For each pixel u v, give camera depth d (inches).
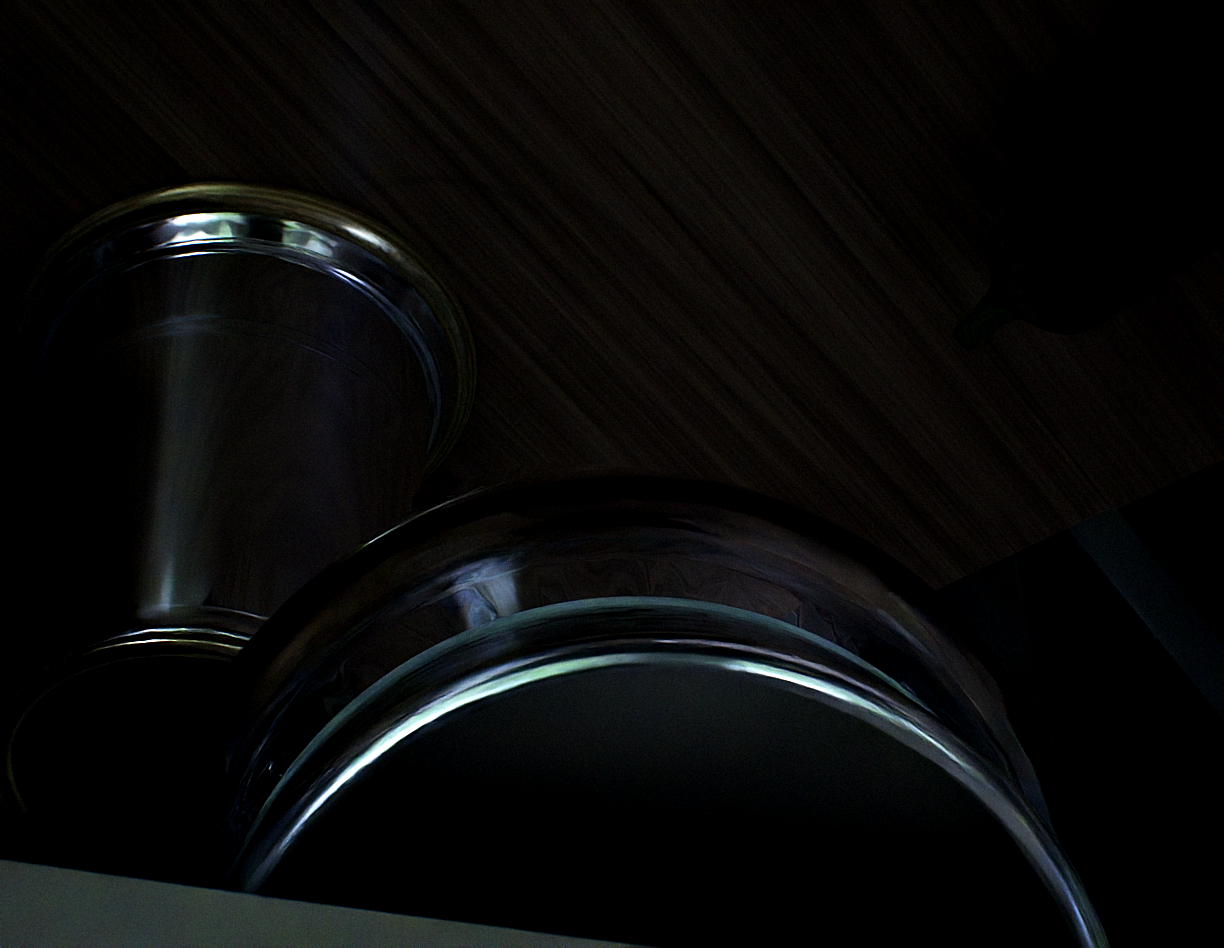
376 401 24.71
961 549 28.41
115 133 24.69
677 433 27.27
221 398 23.78
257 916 3.69
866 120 24.73
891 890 5.63
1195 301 26.20
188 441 23.45
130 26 23.90
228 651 21.93
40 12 23.78
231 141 24.78
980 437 27.36
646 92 24.49
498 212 25.38
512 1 23.81
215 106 24.51
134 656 21.93
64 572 23.03
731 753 5.62
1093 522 76.82
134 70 24.23
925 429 27.27
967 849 5.64
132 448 23.52
